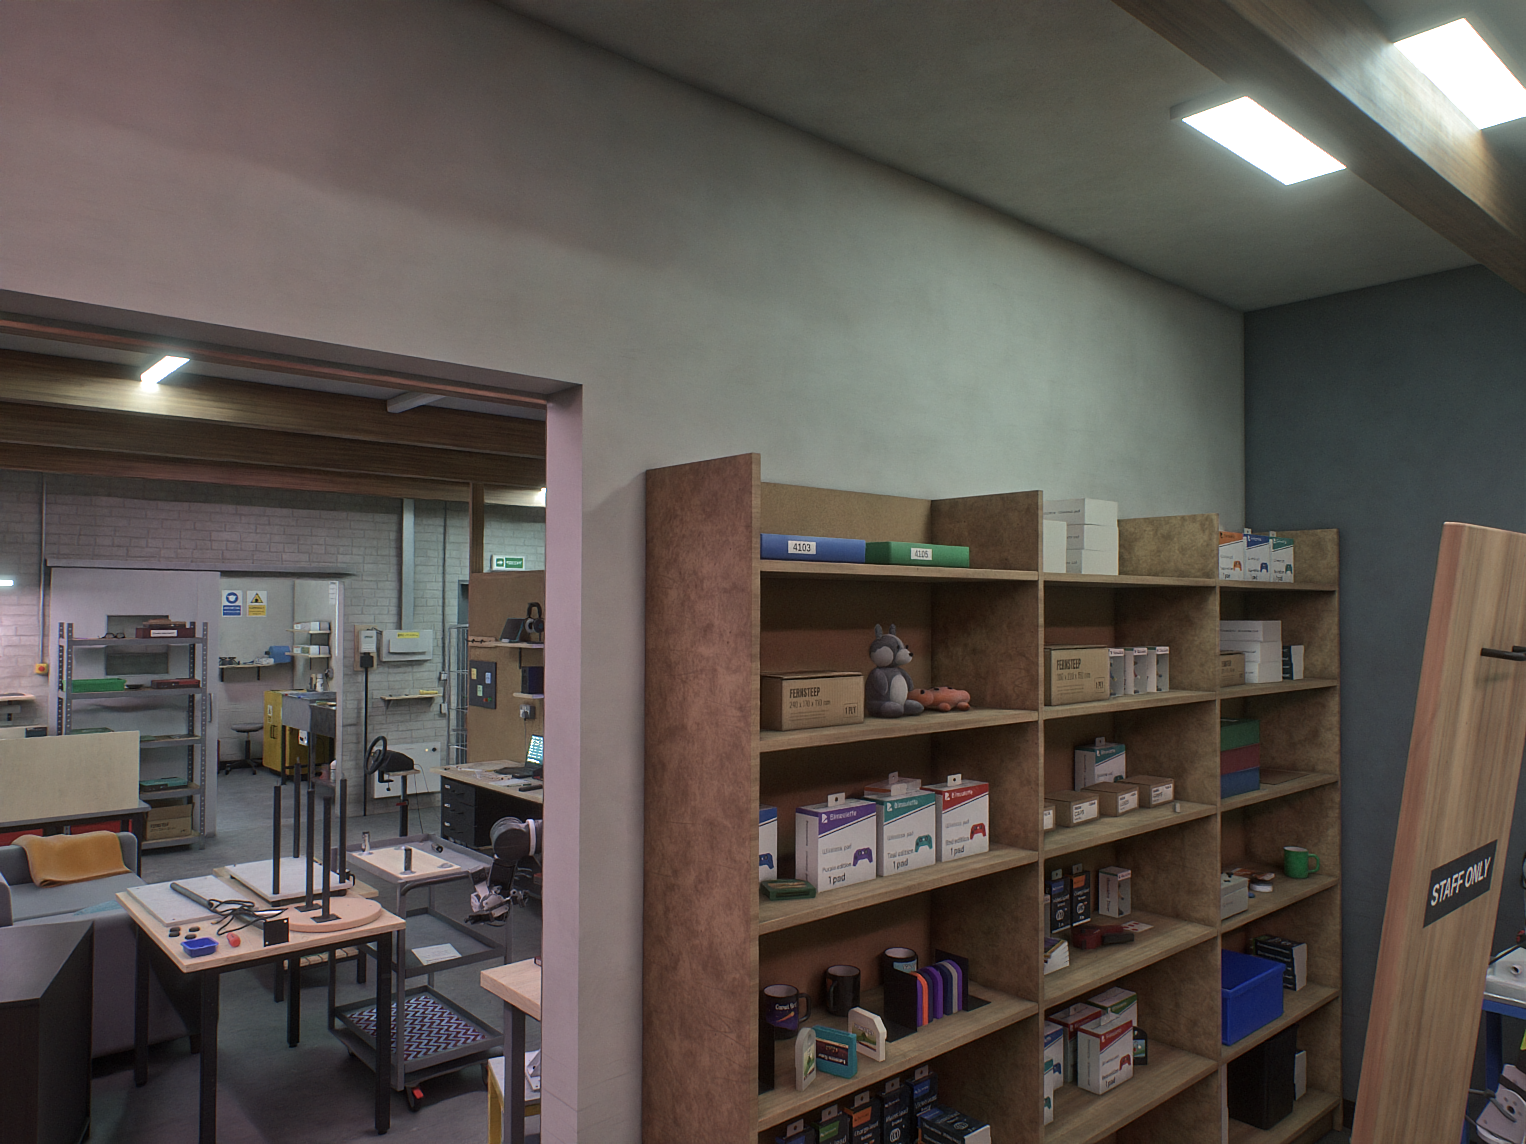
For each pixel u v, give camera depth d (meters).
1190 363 3.821
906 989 2.408
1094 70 2.263
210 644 8.480
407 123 1.907
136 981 4.070
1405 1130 1.293
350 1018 4.335
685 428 2.312
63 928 3.596
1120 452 3.497
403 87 1.903
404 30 1.905
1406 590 3.666
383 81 1.879
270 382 5.466
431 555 9.779
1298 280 3.704
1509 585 1.289
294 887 3.997
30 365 4.829
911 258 2.815
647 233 2.252
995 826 2.663
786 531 2.489
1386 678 3.709
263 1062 4.286
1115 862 3.422
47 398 4.870
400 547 9.588
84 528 7.981
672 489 2.164
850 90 2.355
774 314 2.489
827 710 2.218
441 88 1.950
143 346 3.815
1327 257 3.460
